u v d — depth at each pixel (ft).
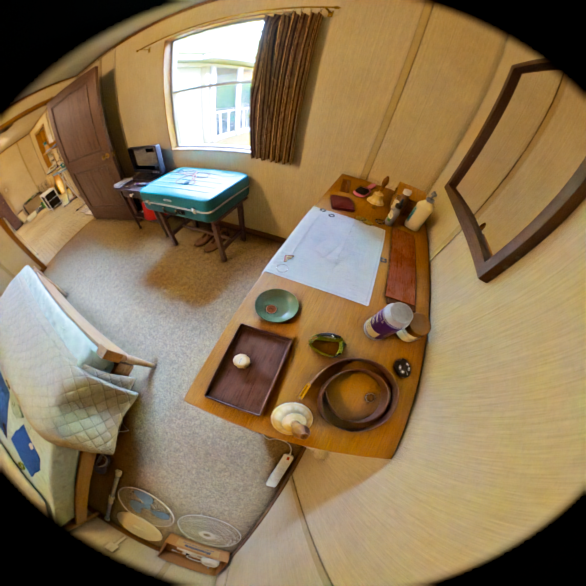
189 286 4.595
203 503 1.820
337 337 1.423
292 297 1.617
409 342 1.572
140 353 3.507
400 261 2.046
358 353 1.473
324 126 2.528
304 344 1.464
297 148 3.088
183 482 2.073
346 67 1.327
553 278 0.547
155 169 3.715
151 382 3.229
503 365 0.720
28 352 1.207
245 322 1.495
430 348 1.526
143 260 4.812
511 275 0.894
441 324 1.531
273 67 1.400
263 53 1.142
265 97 2.082
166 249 5.122
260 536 1.128
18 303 1.491
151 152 3.190
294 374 1.332
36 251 4.200
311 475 1.907
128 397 2.236
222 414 1.101
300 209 4.499
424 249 2.292
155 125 2.798
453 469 0.535
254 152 3.300
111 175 3.683
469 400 0.818
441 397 1.066
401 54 0.799
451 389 1.023
